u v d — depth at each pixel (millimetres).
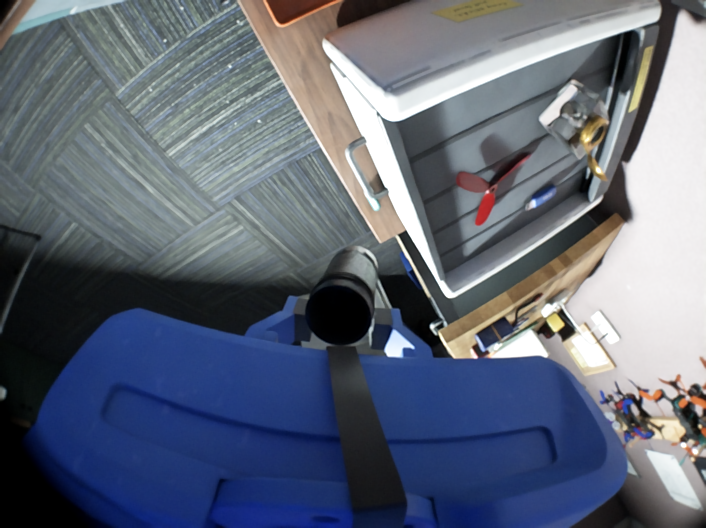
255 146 952
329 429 66
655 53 272
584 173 403
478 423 74
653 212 415
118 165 726
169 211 948
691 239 340
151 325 81
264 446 57
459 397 85
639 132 377
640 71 229
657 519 512
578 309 871
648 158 381
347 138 391
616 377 739
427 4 245
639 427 569
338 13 269
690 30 200
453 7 218
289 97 885
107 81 547
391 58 174
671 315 432
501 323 504
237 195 1053
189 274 1210
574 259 482
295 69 295
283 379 80
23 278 678
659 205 394
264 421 63
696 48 206
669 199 366
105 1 199
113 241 887
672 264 402
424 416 76
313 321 121
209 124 817
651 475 577
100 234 833
